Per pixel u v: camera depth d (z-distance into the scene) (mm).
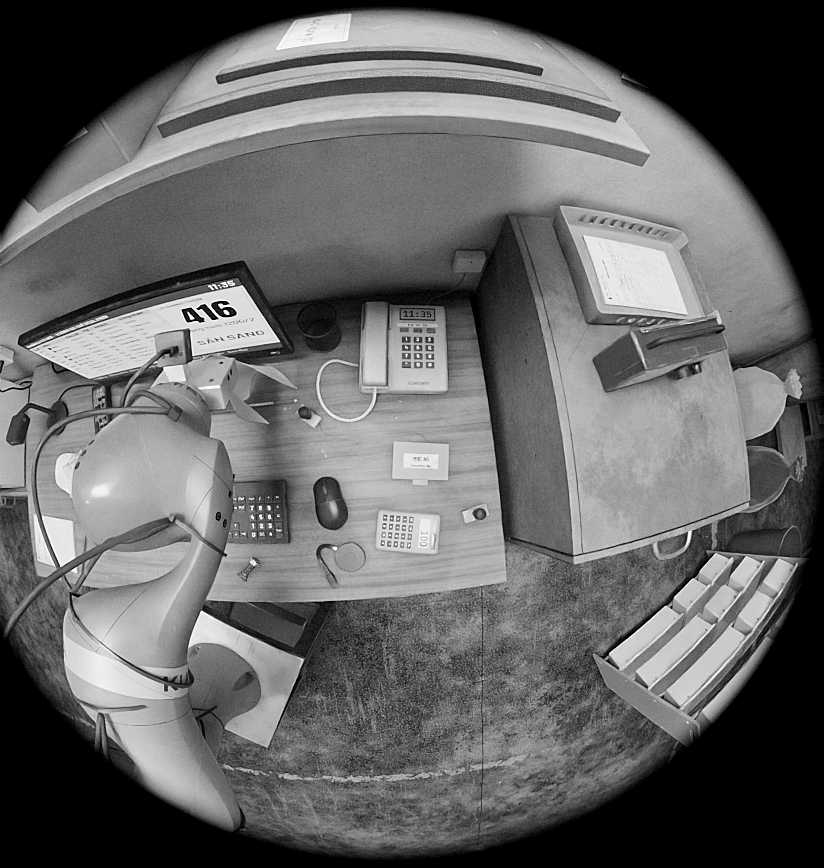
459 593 1509
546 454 611
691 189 439
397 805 1303
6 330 620
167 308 515
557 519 577
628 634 1463
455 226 656
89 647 213
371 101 159
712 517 528
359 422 852
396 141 433
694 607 1420
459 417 855
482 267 811
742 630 863
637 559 1522
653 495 532
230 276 472
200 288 483
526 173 498
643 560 1521
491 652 1466
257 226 592
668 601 1483
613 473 537
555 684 1431
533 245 596
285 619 1253
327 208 576
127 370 718
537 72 150
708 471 537
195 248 612
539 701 1417
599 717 1385
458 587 799
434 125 167
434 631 1484
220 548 334
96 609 236
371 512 823
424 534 800
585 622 1480
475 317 954
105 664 212
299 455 841
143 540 301
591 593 1502
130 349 623
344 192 540
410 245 715
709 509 527
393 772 1351
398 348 836
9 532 1499
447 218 630
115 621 236
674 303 577
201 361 514
